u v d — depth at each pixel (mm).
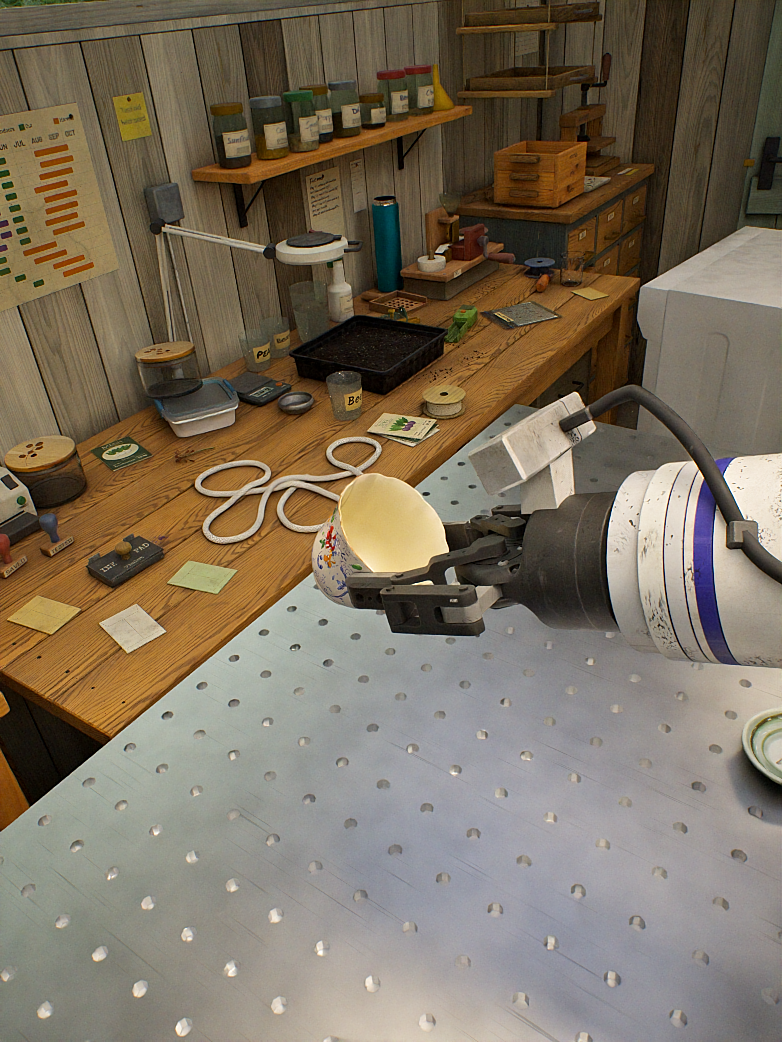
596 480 1192
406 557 549
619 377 2366
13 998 618
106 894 685
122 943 648
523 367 1771
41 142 1406
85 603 1174
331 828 724
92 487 1461
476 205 2485
